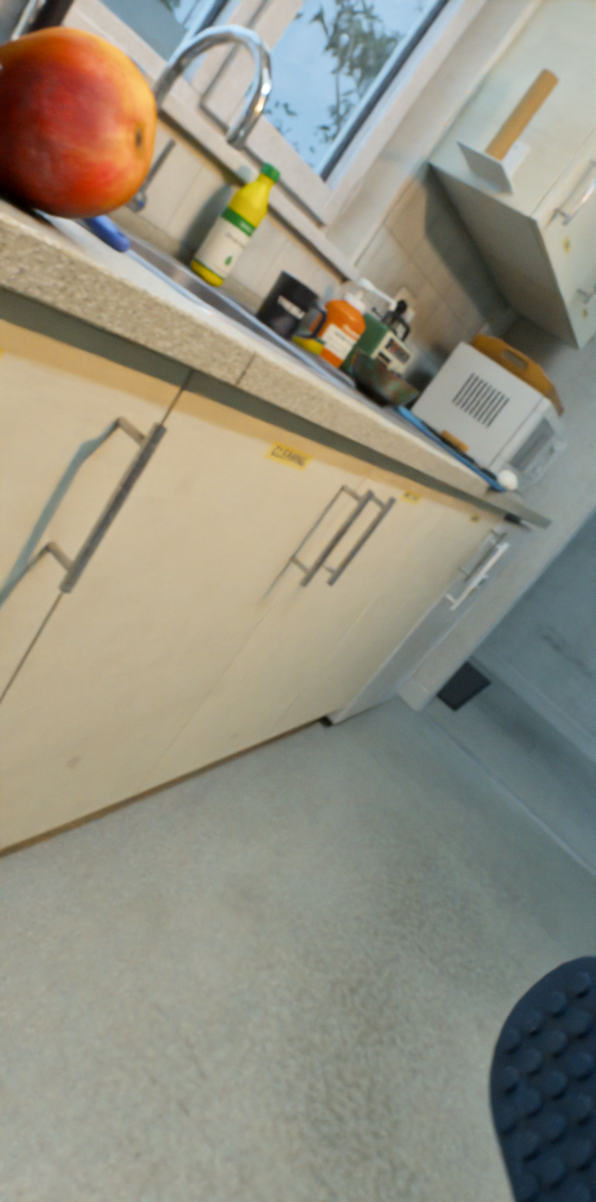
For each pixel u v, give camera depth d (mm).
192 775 1560
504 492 1592
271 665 1262
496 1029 1448
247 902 1339
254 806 1604
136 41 958
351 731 2231
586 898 2258
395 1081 1175
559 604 3774
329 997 1257
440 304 1993
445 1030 1357
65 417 505
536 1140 71
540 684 3836
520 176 1405
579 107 1338
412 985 1416
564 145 1358
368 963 1396
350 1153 1002
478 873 1971
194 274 1123
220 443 670
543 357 2452
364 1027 1243
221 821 1491
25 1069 837
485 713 3242
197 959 1156
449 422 1978
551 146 1371
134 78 389
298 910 1406
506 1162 73
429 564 1597
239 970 1189
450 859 1943
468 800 2339
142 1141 846
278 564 970
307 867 1538
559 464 2442
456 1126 1160
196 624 911
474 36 1401
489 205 1502
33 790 897
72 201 408
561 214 1411
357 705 2148
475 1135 1165
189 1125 902
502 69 1406
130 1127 853
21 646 661
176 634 888
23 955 972
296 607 1146
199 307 588
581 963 81
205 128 1026
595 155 1375
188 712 1117
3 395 451
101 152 384
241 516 799
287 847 1553
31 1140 767
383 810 1944
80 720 859
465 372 1950
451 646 2650
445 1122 1155
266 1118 977
